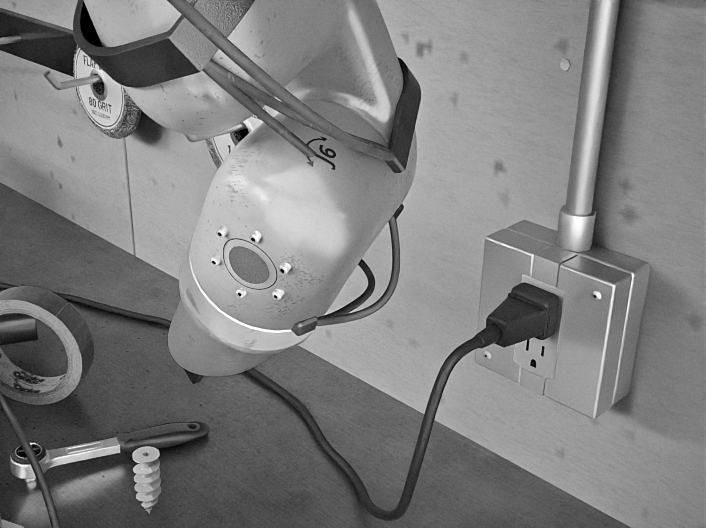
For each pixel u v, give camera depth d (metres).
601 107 0.607
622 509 0.712
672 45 0.576
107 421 0.821
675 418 0.655
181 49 0.345
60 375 0.885
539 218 0.686
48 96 1.153
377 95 0.442
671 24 0.573
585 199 0.633
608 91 0.616
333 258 0.409
